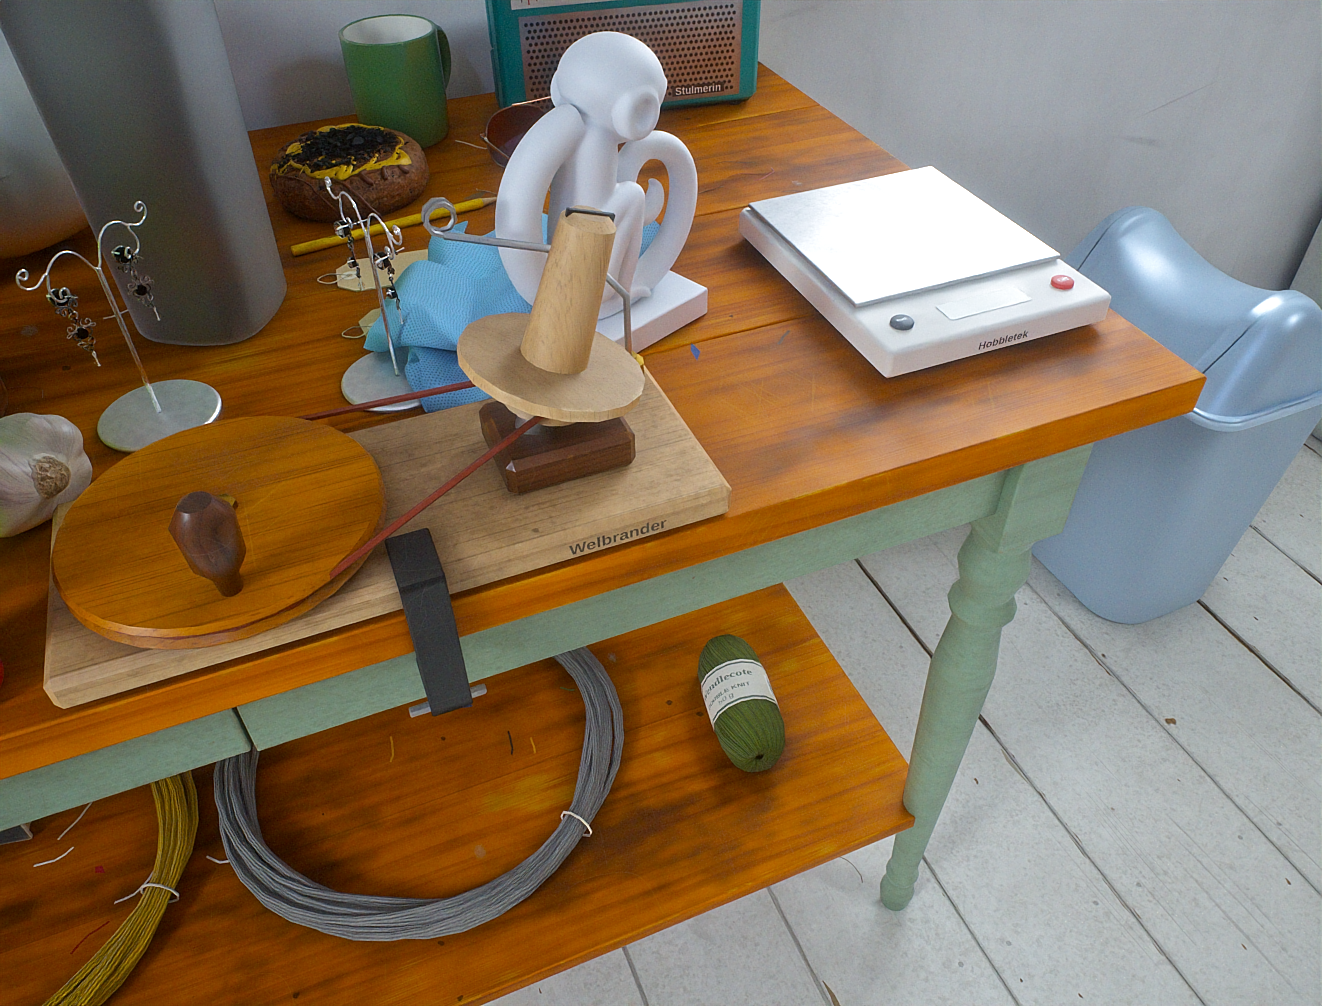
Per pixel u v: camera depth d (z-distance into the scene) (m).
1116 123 1.368
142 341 0.670
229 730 0.556
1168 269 1.257
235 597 0.446
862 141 0.897
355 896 0.920
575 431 0.523
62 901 0.946
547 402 0.473
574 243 0.461
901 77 1.193
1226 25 1.335
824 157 0.873
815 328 0.672
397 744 1.070
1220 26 1.332
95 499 0.496
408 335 0.614
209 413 0.604
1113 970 1.084
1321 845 1.188
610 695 1.084
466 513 0.512
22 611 0.493
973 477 0.596
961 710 0.868
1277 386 1.161
